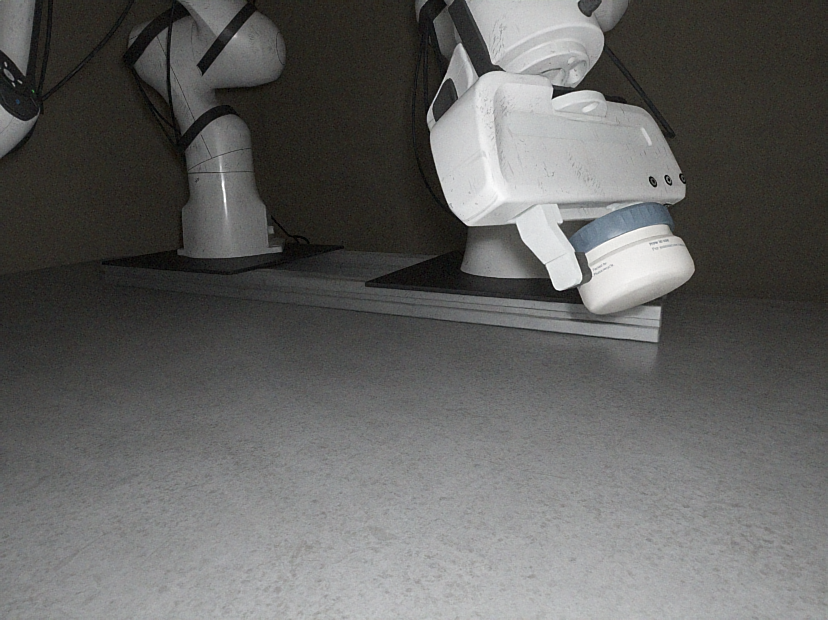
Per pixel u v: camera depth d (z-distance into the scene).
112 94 1.418
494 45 0.325
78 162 1.354
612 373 0.466
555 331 0.587
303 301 0.742
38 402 0.438
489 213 0.281
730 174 1.328
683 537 0.257
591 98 0.319
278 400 0.429
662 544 0.253
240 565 0.247
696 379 0.448
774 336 0.555
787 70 1.232
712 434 0.355
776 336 0.554
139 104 1.489
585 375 0.463
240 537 0.266
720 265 1.383
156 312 0.728
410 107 1.672
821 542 0.251
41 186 1.281
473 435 0.363
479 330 0.604
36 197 1.273
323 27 1.747
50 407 0.427
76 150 1.347
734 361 0.487
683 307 0.679
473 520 0.274
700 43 1.295
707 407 0.395
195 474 0.324
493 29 0.325
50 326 0.671
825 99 1.213
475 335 0.586
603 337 0.567
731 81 1.284
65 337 0.621
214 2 0.781
